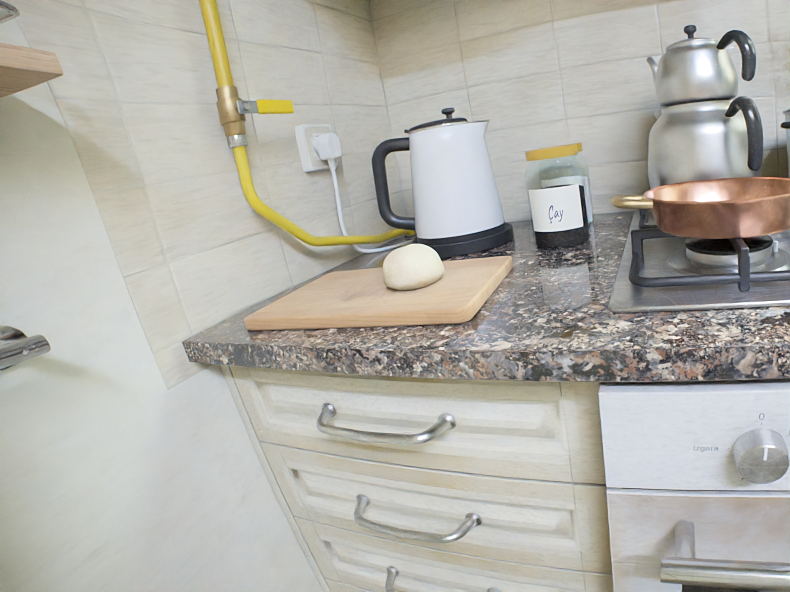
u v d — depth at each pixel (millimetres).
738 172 611
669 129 637
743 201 388
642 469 369
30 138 376
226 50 539
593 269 555
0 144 358
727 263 451
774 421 322
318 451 558
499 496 483
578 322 404
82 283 409
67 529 385
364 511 573
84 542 396
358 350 419
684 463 356
